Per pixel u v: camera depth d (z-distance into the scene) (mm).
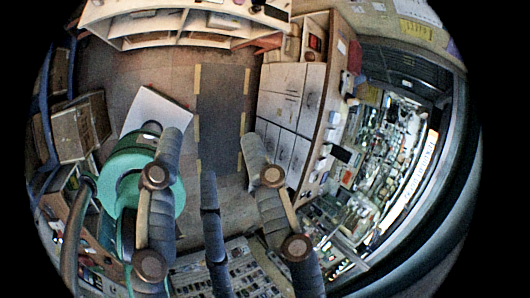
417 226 530
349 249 1230
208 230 97
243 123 1687
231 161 1834
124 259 141
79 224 116
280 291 1797
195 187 1701
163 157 67
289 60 1208
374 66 1415
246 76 1428
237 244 2492
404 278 333
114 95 775
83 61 374
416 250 363
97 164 856
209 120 1439
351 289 912
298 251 54
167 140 75
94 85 587
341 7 493
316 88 914
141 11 308
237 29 748
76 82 411
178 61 999
